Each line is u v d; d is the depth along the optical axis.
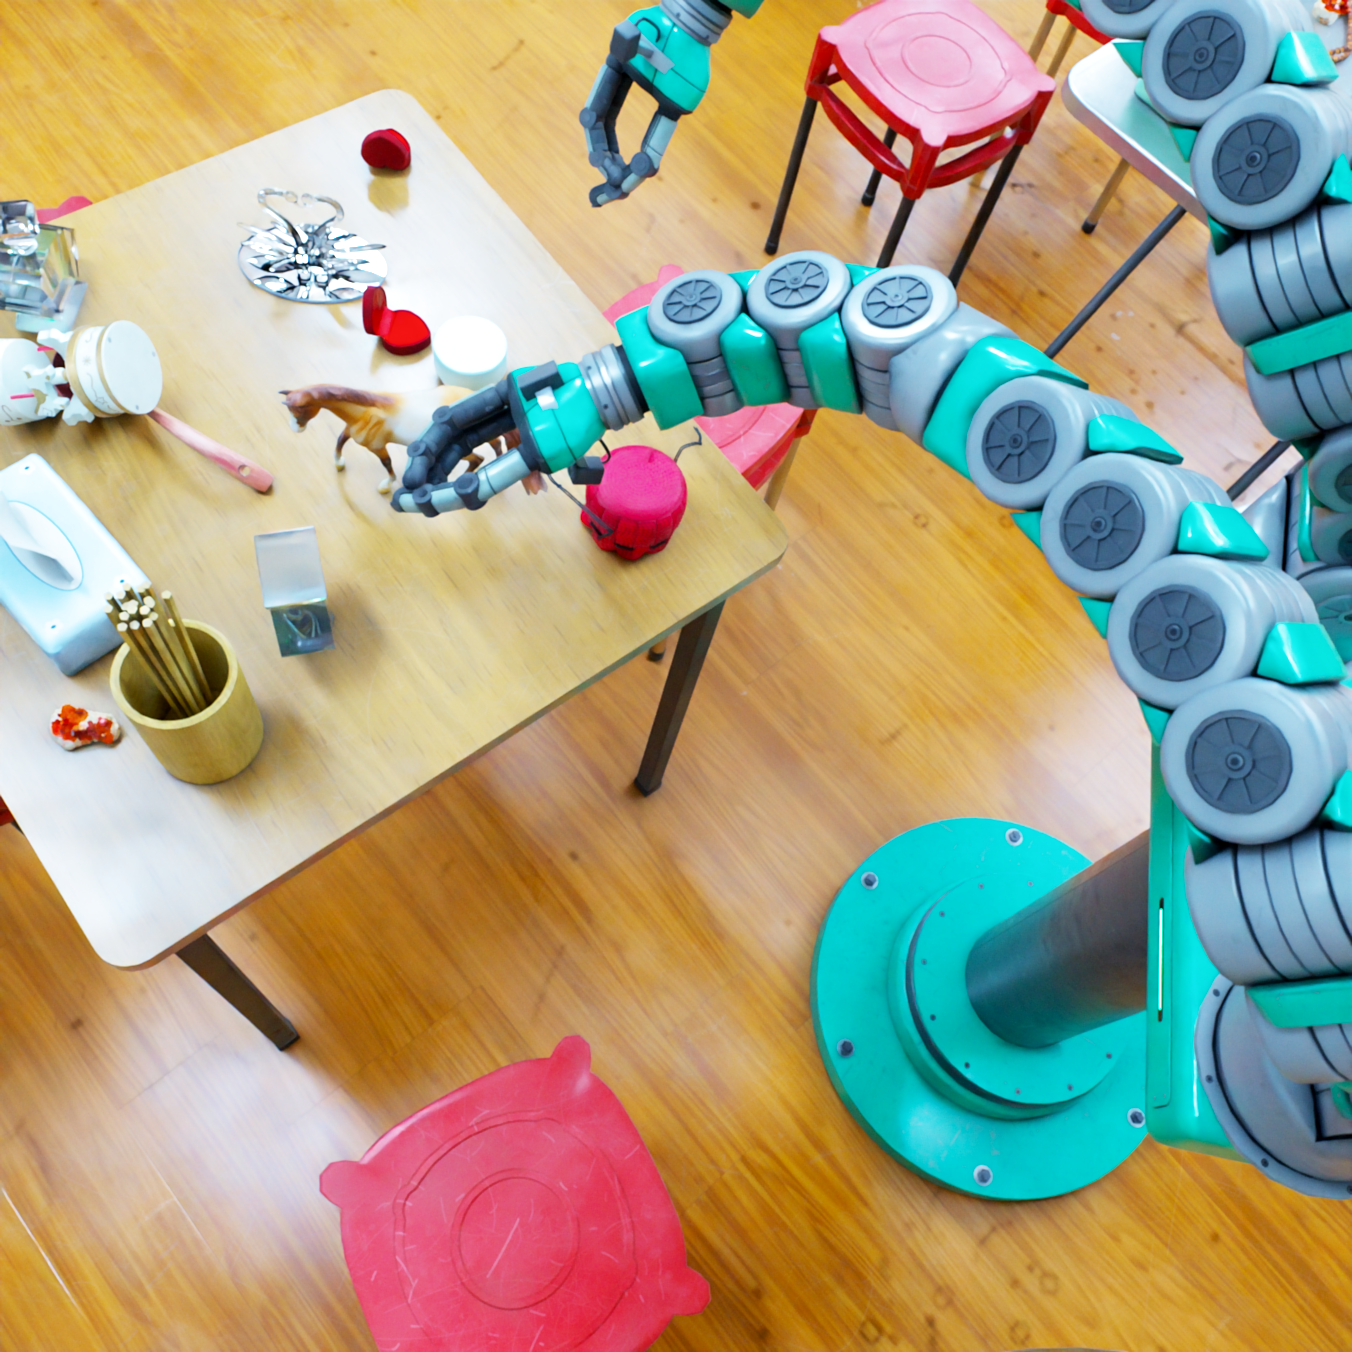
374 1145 1.189
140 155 2.245
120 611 0.851
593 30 2.547
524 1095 1.229
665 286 0.888
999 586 2.121
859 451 2.197
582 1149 1.216
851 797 1.919
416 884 1.768
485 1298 1.149
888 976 1.754
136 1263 1.526
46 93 2.273
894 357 0.801
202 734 0.942
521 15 2.535
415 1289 1.145
